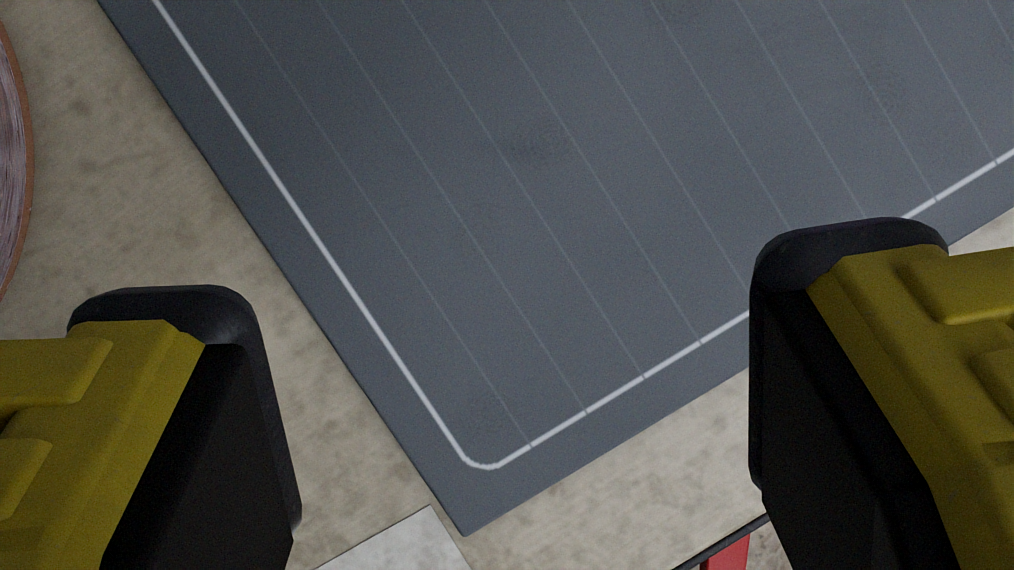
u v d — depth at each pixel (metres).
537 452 0.243
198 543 0.077
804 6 0.227
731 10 0.227
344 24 0.229
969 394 0.072
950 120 0.230
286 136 0.233
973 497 0.066
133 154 0.237
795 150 0.232
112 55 0.234
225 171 0.234
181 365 0.084
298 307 0.242
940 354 0.076
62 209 0.239
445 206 0.235
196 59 0.231
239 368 0.086
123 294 0.089
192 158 0.237
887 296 0.081
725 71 0.229
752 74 0.229
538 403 0.242
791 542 0.088
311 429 0.246
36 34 0.233
